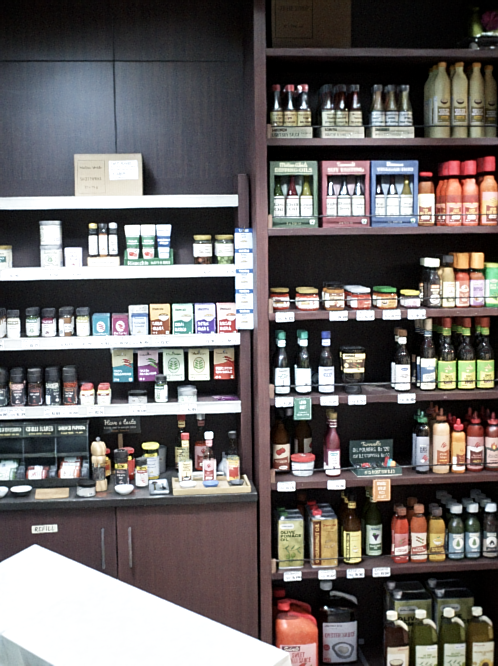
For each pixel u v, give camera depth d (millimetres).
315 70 3876
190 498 3608
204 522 3643
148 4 3853
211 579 3668
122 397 3934
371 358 4063
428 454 3754
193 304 3849
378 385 3879
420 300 3812
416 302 3686
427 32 3948
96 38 3848
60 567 3071
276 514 3807
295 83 3922
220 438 4041
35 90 3848
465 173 3676
